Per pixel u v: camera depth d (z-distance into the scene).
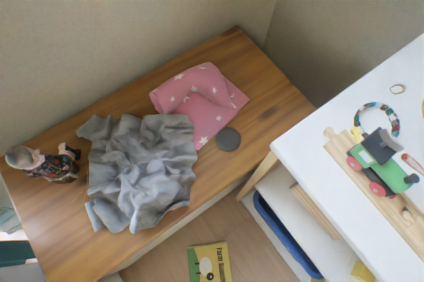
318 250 0.545
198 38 0.685
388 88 0.390
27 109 0.522
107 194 0.455
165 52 0.649
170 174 0.492
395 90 0.389
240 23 0.747
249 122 0.581
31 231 0.483
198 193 0.521
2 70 0.423
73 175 0.502
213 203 0.855
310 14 0.685
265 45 0.943
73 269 0.463
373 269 0.302
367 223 0.317
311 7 0.669
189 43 0.679
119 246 0.480
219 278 0.822
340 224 0.316
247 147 0.560
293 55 0.842
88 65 0.531
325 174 0.338
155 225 0.479
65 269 0.462
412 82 0.396
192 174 0.511
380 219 0.319
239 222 0.903
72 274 0.460
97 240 0.482
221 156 0.551
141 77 0.614
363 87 0.389
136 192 0.441
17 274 0.430
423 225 0.306
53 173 0.457
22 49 0.417
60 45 0.455
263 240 0.884
